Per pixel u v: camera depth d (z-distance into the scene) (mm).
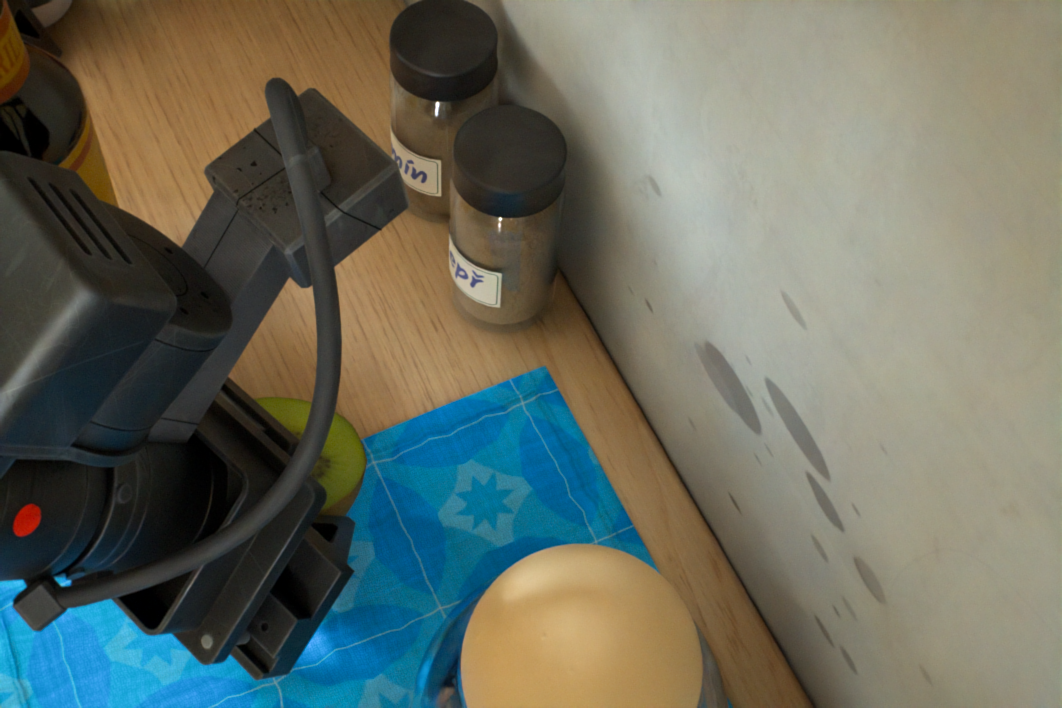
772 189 406
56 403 348
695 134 441
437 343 587
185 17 680
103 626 514
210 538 387
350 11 687
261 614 464
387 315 594
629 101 481
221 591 451
